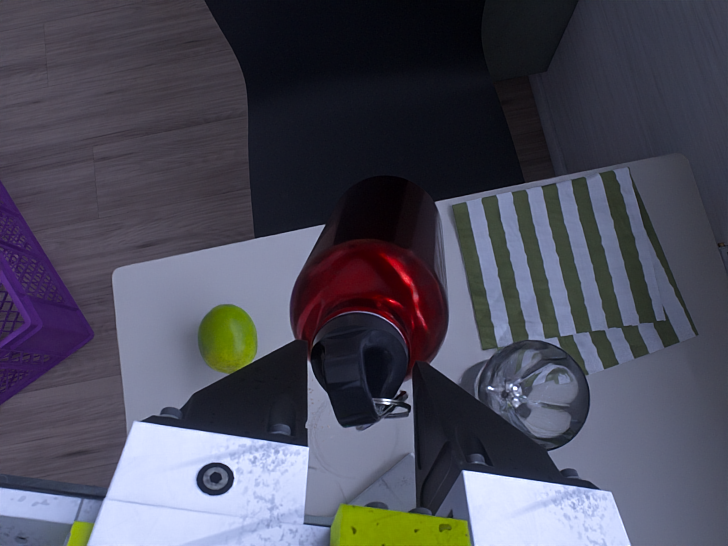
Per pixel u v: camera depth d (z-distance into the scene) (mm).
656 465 556
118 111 1512
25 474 1333
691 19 776
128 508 122
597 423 567
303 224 951
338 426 582
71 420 1352
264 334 606
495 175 946
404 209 276
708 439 557
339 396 182
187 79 1518
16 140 1513
